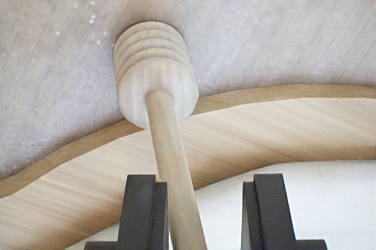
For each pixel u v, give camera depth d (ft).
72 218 0.730
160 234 0.386
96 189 0.716
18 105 0.692
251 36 0.686
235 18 0.674
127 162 0.705
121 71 0.617
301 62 0.707
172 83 0.602
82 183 0.710
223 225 0.684
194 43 0.682
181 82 0.603
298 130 0.713
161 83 0.601
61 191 0.711
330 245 0.765
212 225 0.683
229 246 0.698
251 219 0.397
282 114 0.701
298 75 0.714
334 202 0.684
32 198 0.710
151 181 0.427
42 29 0.655
